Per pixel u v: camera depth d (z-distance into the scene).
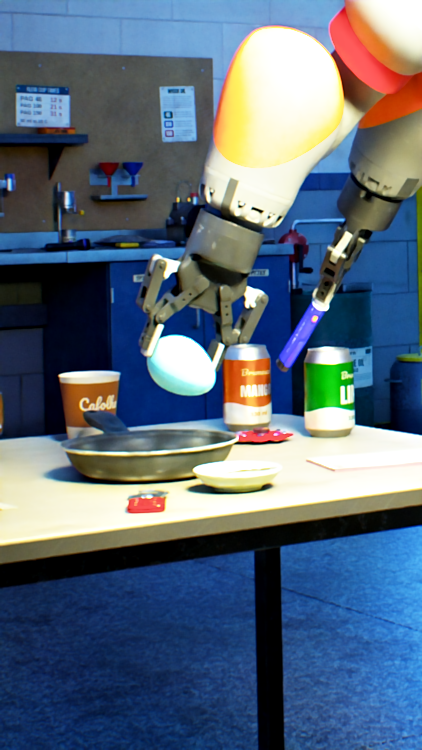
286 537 1.926
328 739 3.546
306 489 1.953
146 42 6.930
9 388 6.617
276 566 2.591
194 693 3.898
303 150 1.893
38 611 4.720
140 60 6.882
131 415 6.256
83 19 6.775
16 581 1.746
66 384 2.338
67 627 4.534
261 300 1.962
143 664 4.153
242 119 1.876
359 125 2.205
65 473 2.105
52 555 1.713
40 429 6.689
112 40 6.846
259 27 7.224
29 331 6.660
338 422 2.367
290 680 3.990
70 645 4.347
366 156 2.191
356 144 2.207
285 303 6.619
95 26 6.804
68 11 6.739
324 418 2.365
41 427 6.692
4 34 6.591
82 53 6.741
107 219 6.807
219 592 4.909
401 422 7.124
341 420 2.369
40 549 1.705
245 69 1.877
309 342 6.837
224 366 2.455
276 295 6.596
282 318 6.612
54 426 6.605
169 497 1.917
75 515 1.817
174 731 3.620
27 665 4.165
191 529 1.800
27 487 2.005
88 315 6.344
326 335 6.834
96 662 4.180
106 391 2.342
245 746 3.510
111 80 6.811
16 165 6.591
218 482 1.920
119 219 6.836
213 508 1.843
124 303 6.237
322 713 3.727
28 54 6.614
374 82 1.921
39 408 6.686
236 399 2.442
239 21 7.170
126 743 3.545
